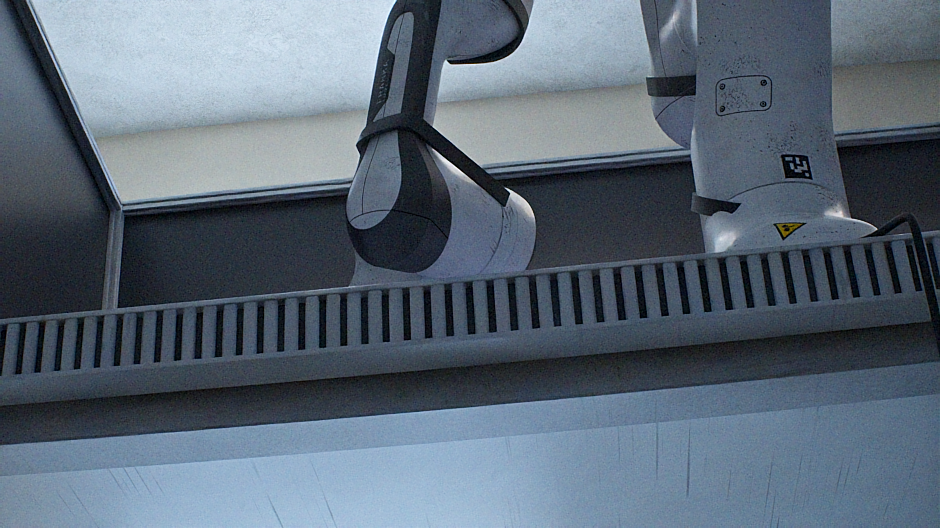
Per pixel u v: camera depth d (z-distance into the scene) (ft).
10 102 7.274
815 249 3.155
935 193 8.374
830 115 4.024
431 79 4.574
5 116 7.189
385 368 3.202
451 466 3.739
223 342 3.188
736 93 3.959
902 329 3.186
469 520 3.986
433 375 3.248
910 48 11.157
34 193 7.518
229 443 3.294
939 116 10.988
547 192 8.642
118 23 10.643
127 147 11.542
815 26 3.997
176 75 11.106
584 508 3.957
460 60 5.067
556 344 3.153
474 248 4.525
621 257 8.373
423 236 4.381
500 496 3.881
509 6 4.793
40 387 3.216
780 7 3.952
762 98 3.931
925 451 3.798
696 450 3.728
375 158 4.481
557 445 3.675
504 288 3.184
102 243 8.605
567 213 8.556
